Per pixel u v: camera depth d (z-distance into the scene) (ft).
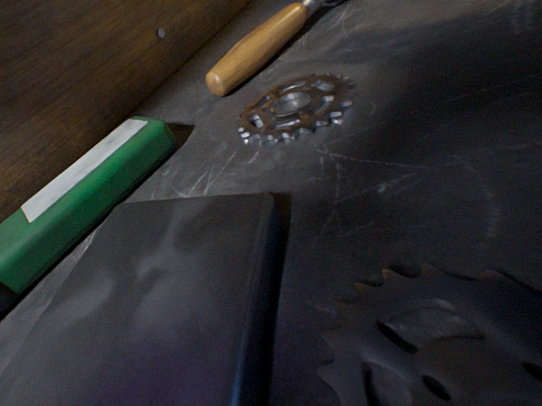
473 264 0.318
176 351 0.319
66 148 1.034
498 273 0.300
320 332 0.308
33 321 0.541
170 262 0.414
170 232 0.461
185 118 0.895
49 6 0.981
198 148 0.720
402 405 0.273
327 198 0.435
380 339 0.287
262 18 1.304
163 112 1.025
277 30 0.862
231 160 0.617
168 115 0.981
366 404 0.267
